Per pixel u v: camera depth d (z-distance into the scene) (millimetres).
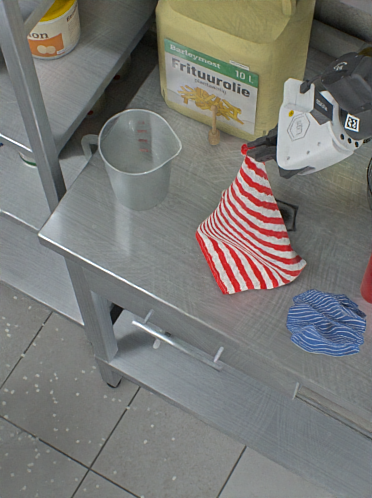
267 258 1713
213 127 1852
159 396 2432
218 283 1767
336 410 2134
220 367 1837
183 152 1888
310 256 1798
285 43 1666
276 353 1725
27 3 1511
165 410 2611
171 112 1924
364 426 2120
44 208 2157
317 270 1787
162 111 1925
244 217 1631
